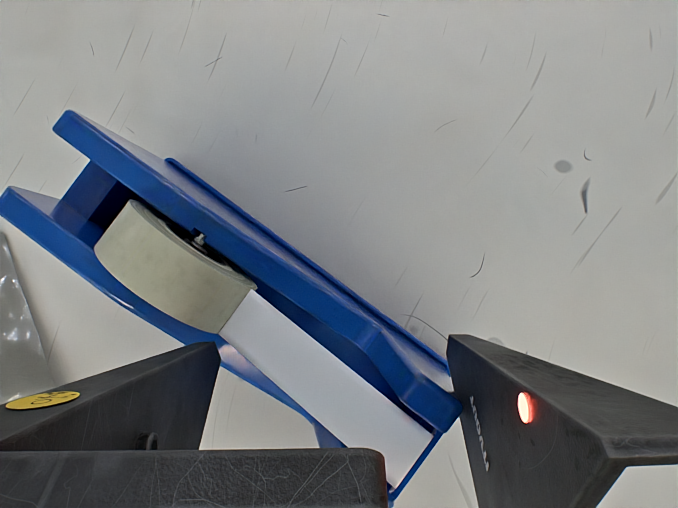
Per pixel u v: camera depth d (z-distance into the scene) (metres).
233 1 0.264
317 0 0.257
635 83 0.226
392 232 0.233
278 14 0.259
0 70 0.281
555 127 0.229
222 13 0.264
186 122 0.258
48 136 0.269
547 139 0.229
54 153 0.267
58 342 0.251
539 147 0.229
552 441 0.069
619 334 0.212
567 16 0.236
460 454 0.215
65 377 0.247
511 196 0.227
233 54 0.260
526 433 0.080
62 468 0.052
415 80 0.242
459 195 0.231
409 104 0.241
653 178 0.219
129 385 0.097
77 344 0.249
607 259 0.217
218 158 0.252
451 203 0.231
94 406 0.084
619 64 0.229
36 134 0.271
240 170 0.249
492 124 0.234
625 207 0.219
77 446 0.078
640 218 0.218
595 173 0.223
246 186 0.248
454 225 0.229
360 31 0.251
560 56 0.233
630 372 0.209
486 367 0.105
